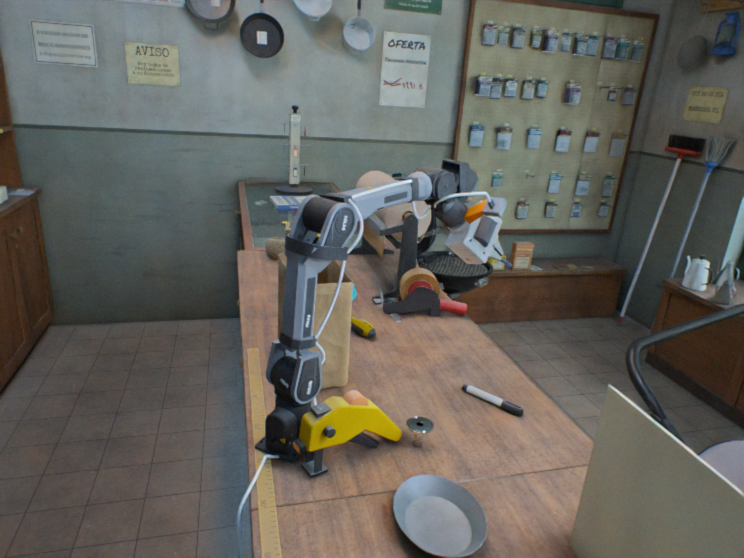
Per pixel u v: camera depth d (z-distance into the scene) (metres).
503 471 0.929
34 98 2.869
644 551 0.638
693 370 3.049
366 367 1.236
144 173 3.136
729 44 3.140
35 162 2.976
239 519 0.825
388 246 2.171
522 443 1.007
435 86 3.387
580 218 3.966
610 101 3.693
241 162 3.252
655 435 0.617
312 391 0.917
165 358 3.028
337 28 3.125
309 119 3.264
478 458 0.957
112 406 2.569
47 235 3.121
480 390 1.143
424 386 1.175
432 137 3.498
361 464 0.921
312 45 3.123
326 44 3.140
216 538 1.883
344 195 0.874
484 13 3.275
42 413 2.482
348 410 0.880
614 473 0.686
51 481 2.085
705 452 1.396
